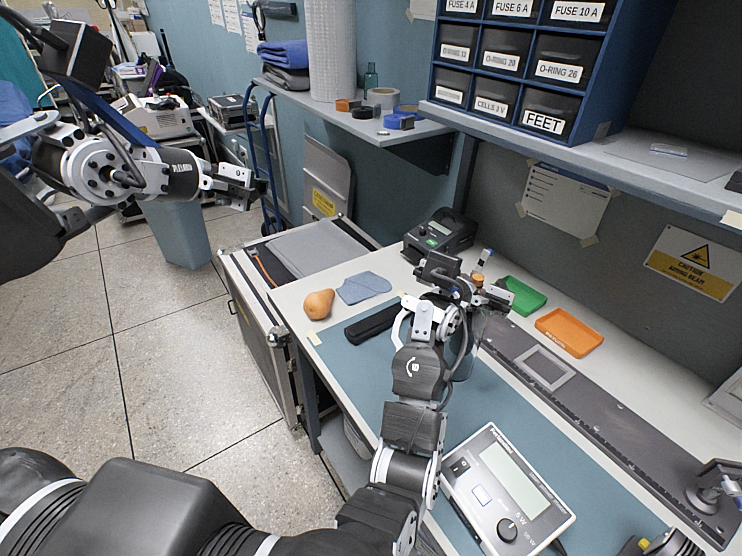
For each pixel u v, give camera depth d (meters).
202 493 0.282
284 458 1.527
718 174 0.538
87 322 2.120
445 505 0.586
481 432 0.618
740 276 0.671
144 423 1.639
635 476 0.615
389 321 0.881
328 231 1.649
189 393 1.762
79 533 0.259
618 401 0.723
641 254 0.800
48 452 1.533
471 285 0.593
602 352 0.838
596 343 0.830
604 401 0.722
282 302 0.955
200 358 1.927
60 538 0.257
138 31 5.206
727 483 0.511
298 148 2.258
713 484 0.542
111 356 1.930
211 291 2.347
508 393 0.749
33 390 1.764
